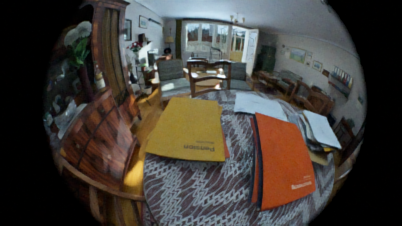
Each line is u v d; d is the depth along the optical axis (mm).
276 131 276
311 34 1251
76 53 169
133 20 1213
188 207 173
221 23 3510
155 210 140
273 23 2126
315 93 549
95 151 350
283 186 120
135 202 219
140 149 1060
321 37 921
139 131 1313
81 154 205
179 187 232
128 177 690
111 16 394
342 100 752
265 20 2140
